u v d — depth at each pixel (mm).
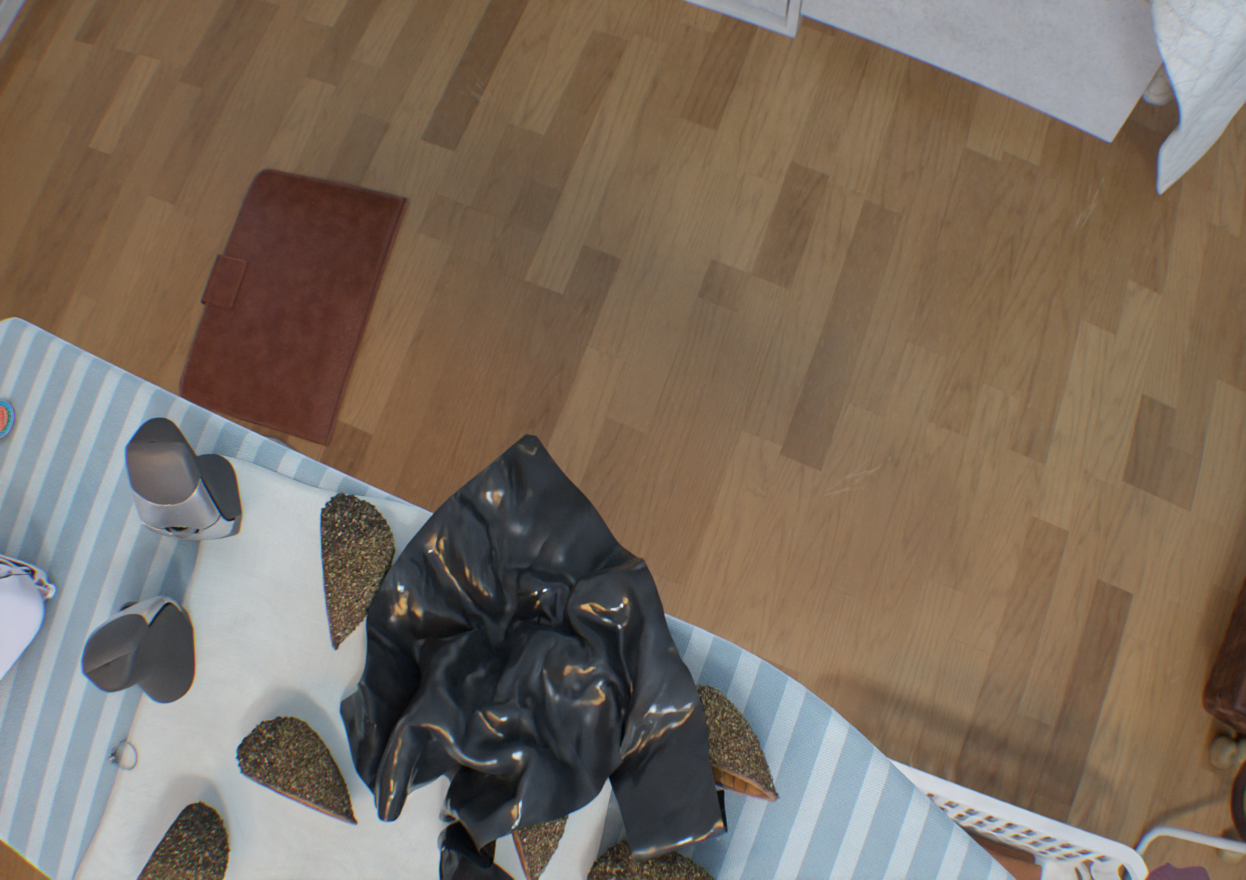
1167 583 1613
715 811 627
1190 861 1516
